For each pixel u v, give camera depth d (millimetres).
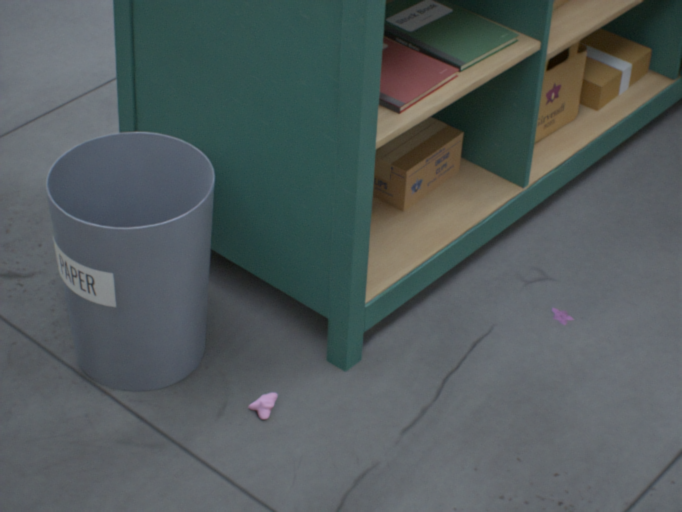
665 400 2454
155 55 2438
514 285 2686
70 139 3007
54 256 2692
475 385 2465
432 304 2632
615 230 2838
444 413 2408
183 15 2338
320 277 2412
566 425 2396
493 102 2681
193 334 2401
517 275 2710
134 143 2396
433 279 2586
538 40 2540
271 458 2307
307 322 2576
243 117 2355
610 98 2995
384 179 2645
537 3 2503
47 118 3068
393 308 2516
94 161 2388
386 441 2350
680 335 2592
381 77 2386
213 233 2560
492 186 2733
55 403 2381
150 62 2456
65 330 2528
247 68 2291
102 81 3197
